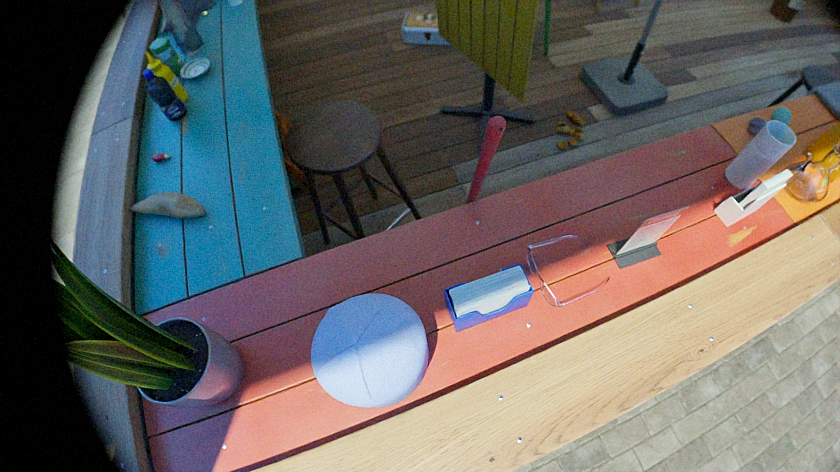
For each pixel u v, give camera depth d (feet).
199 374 1.811
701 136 3.338
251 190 2.820
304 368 2.238
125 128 2.881
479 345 2.362
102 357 1.276
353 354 1.787
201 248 2.570
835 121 3.645
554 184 2.983
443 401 2.047
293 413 2.112
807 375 5.399
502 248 2.692
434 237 2.706
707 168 3.162
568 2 9.847
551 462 4.767
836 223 2.771
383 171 6.809
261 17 9.030
